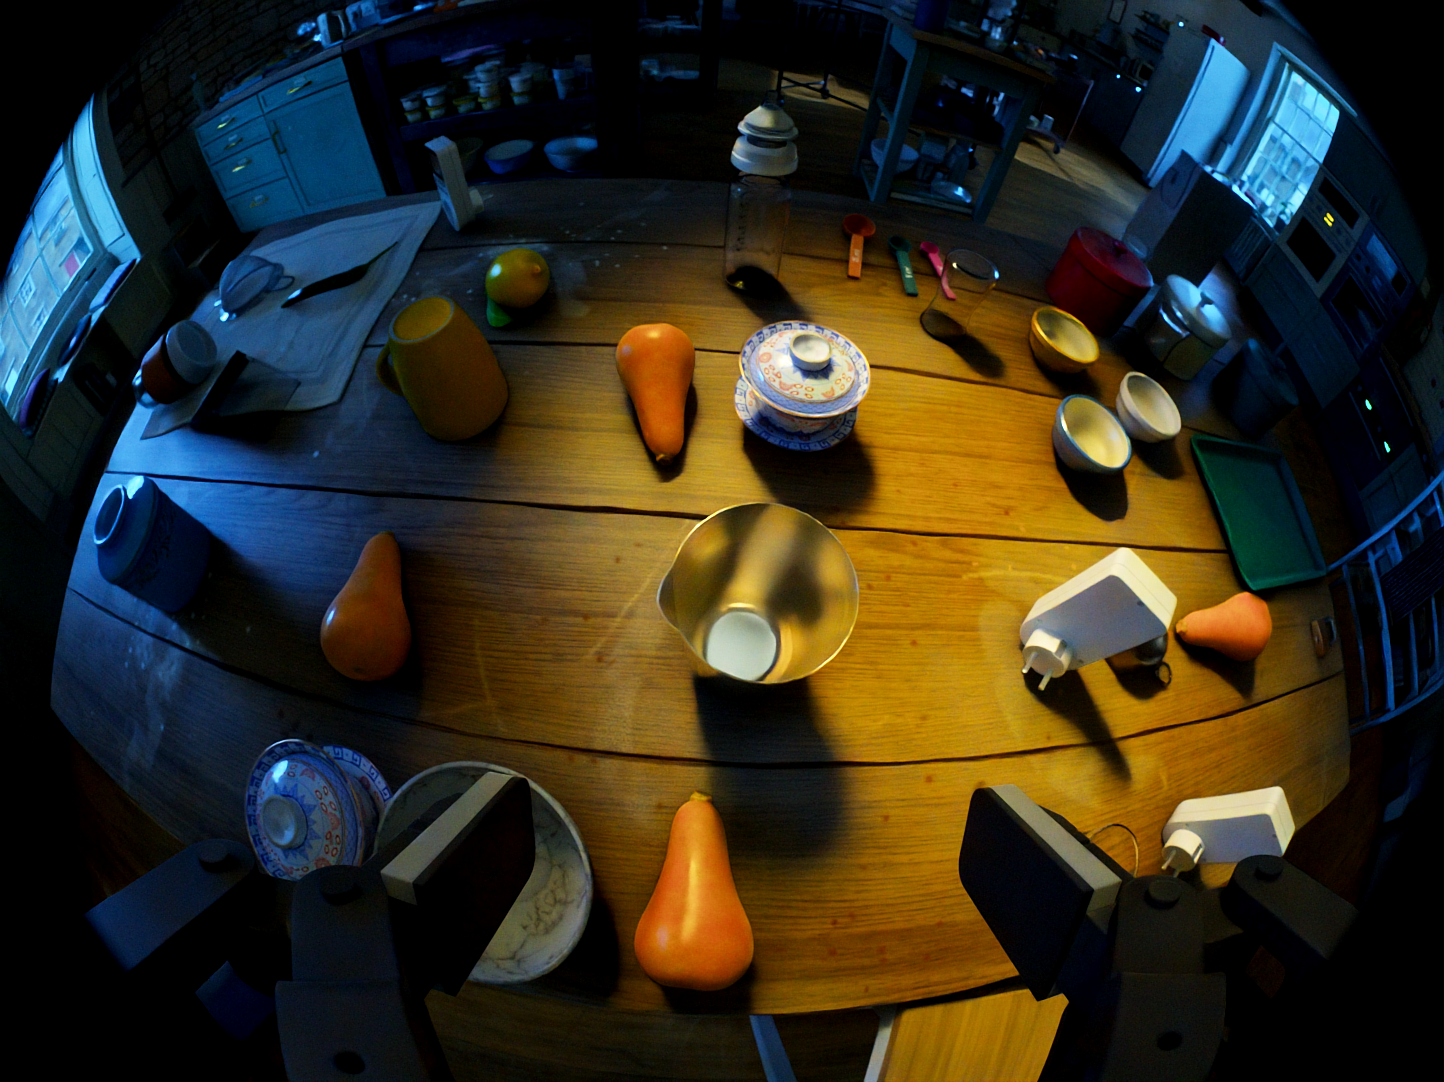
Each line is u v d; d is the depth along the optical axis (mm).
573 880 251
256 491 377
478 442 415
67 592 281
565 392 445
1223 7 1276
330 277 485
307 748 228
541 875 266
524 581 362
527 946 222
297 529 364
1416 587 474
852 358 397
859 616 366
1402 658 578
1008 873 62
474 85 1544
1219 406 533
